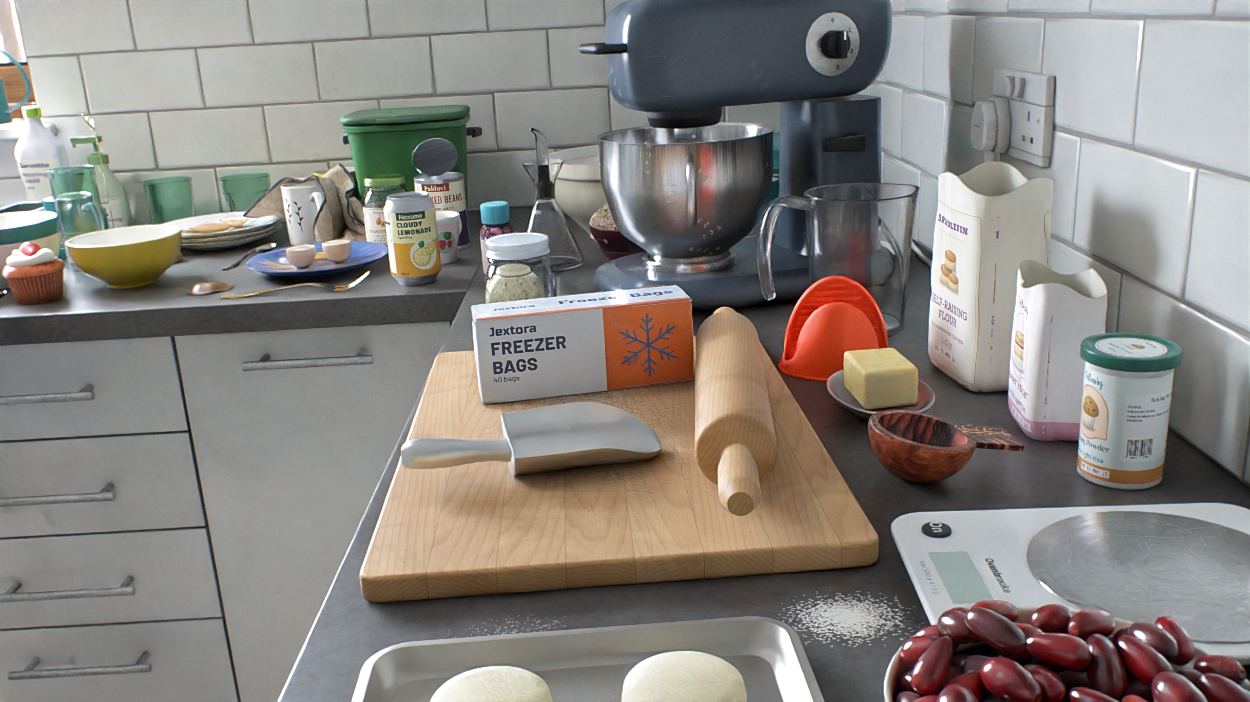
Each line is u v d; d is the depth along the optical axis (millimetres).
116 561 1553
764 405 776
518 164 1962
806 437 834
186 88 1912
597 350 943
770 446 738
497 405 938
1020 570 624
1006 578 616
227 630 1602
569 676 580
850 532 683
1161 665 425
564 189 1612
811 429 849
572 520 719
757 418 736
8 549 1544
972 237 919
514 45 1900
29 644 1590
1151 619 567
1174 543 642
